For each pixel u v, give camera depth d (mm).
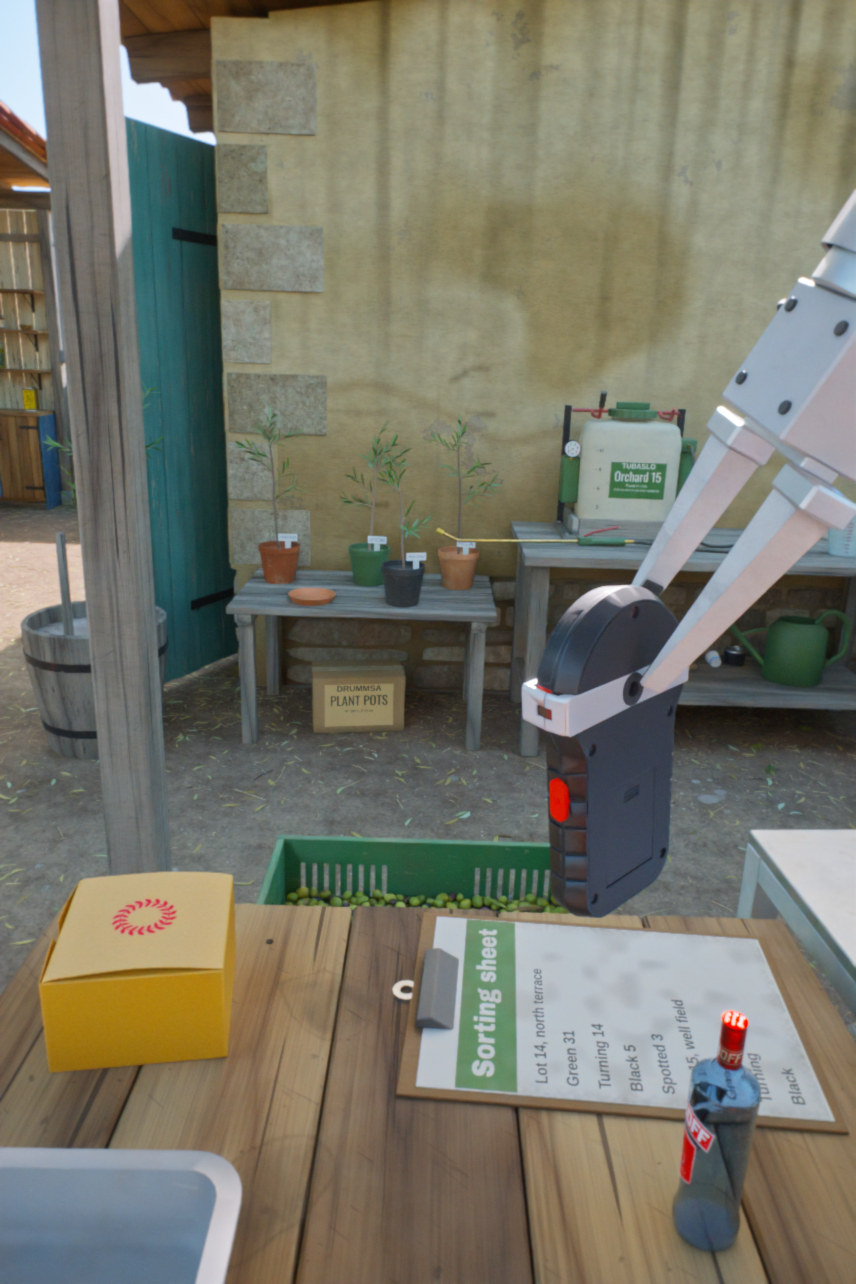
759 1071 685
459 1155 611
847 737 3521
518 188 3280
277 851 1481
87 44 1253
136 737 1564
